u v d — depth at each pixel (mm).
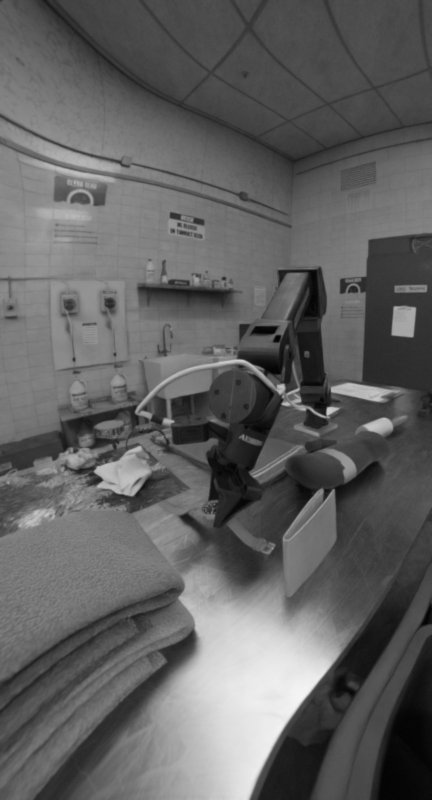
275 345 371
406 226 3140
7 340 1629
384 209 3252
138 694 160
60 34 1521
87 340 2213
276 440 702
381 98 2280
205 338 3294
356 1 1380
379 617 851
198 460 579
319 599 282
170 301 2855
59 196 1692
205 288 2907
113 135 1867
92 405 2147
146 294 2624
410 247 2365
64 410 2050
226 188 3107
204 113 2474
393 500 475
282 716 157
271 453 631
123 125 1902
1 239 1457
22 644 119
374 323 2659
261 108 2517
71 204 1798
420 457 637
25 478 435
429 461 616
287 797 409
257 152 3334
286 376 386
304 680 188
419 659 315
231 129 2903
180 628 204
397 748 354
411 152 2868
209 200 2966
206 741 140
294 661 207
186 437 333
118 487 465
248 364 325
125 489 450
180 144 2457
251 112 2580
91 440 2145
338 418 906
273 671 196
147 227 2470
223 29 1518
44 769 126
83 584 165
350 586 301
